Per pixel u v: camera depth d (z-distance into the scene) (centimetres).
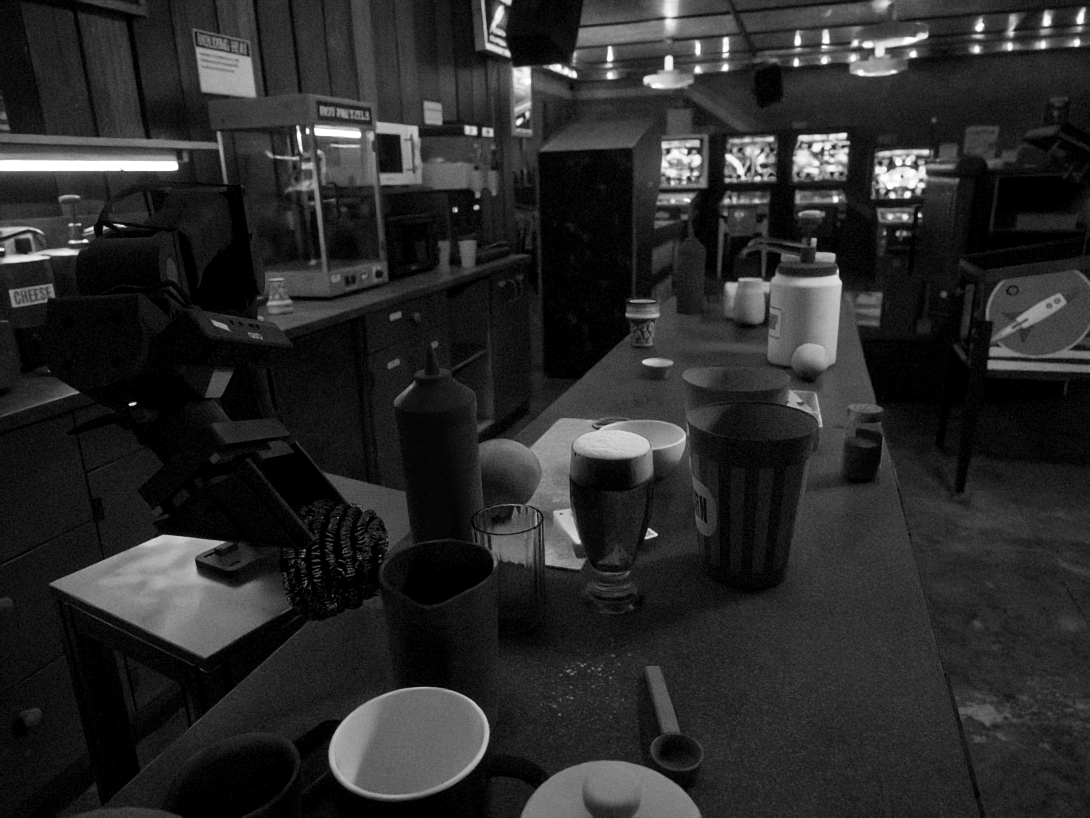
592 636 67.4
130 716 183.0
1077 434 380.0
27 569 155.8
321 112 263.3
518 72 915.9
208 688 77.6
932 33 873.1
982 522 290.0
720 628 68.0
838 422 122.0
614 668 63.0
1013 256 326.4
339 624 70.4
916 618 68.7
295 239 327.0
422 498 74.6
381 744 47.2
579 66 1053.6
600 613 70.9
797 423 76.6
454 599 49.5
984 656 211.2
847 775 51.2
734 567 73.8
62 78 226.4
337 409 261.9
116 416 50.7
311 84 337.1
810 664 62.7
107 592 89.5
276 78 315.0
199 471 52.4
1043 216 422.1
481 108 508.3
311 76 336.7
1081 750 176.6
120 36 243.9
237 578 91.8
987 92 955.3
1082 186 433.6
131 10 243.6
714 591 74.1
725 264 1110.7
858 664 62.6
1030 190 500.3
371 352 274.6
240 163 298.5
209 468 53.4
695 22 767.1
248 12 297.2
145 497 52.3
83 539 167.7
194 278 66.6
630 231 469.8
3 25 209.2
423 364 312.9
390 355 287.4
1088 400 433.1
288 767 46.5
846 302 229.9
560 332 503.1
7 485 150.7
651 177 503.9
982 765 173.0
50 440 158.7
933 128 922.9
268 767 47.3
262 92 307.6
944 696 58.5
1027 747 178.0
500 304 387.5
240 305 82.3
